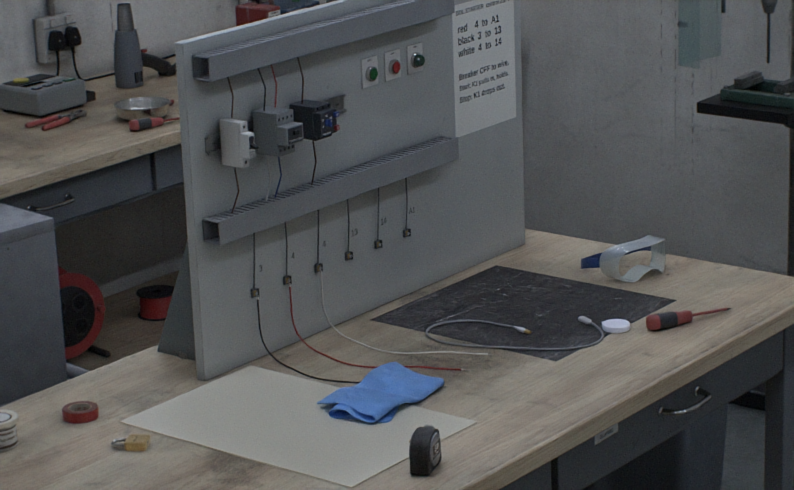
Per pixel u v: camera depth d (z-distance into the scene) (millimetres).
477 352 4073
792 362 4424
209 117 3877
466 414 3775
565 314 4262
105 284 6610
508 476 3566
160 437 3723
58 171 5421
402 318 4274
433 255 4465
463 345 4107
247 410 3823
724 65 6519
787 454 4470
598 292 4384
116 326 6277
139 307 6436
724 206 6645
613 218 6912
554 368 3977
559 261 4594
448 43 4394
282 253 4092
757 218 6583
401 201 4353
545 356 4037
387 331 4206
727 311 4247
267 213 3977
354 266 4268
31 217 4280
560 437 3672
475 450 3618
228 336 4009
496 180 4599
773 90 6074
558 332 4162
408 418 3760
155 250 6758
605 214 6927
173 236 6812
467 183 4519
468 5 4426
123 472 3581
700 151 6648
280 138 3925
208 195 3907
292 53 3962
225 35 3877
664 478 5060
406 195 4348
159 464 3609
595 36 6779
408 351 4093
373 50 4210
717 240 6691
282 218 4012
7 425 3673
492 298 4372
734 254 6666
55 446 3701
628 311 4265
